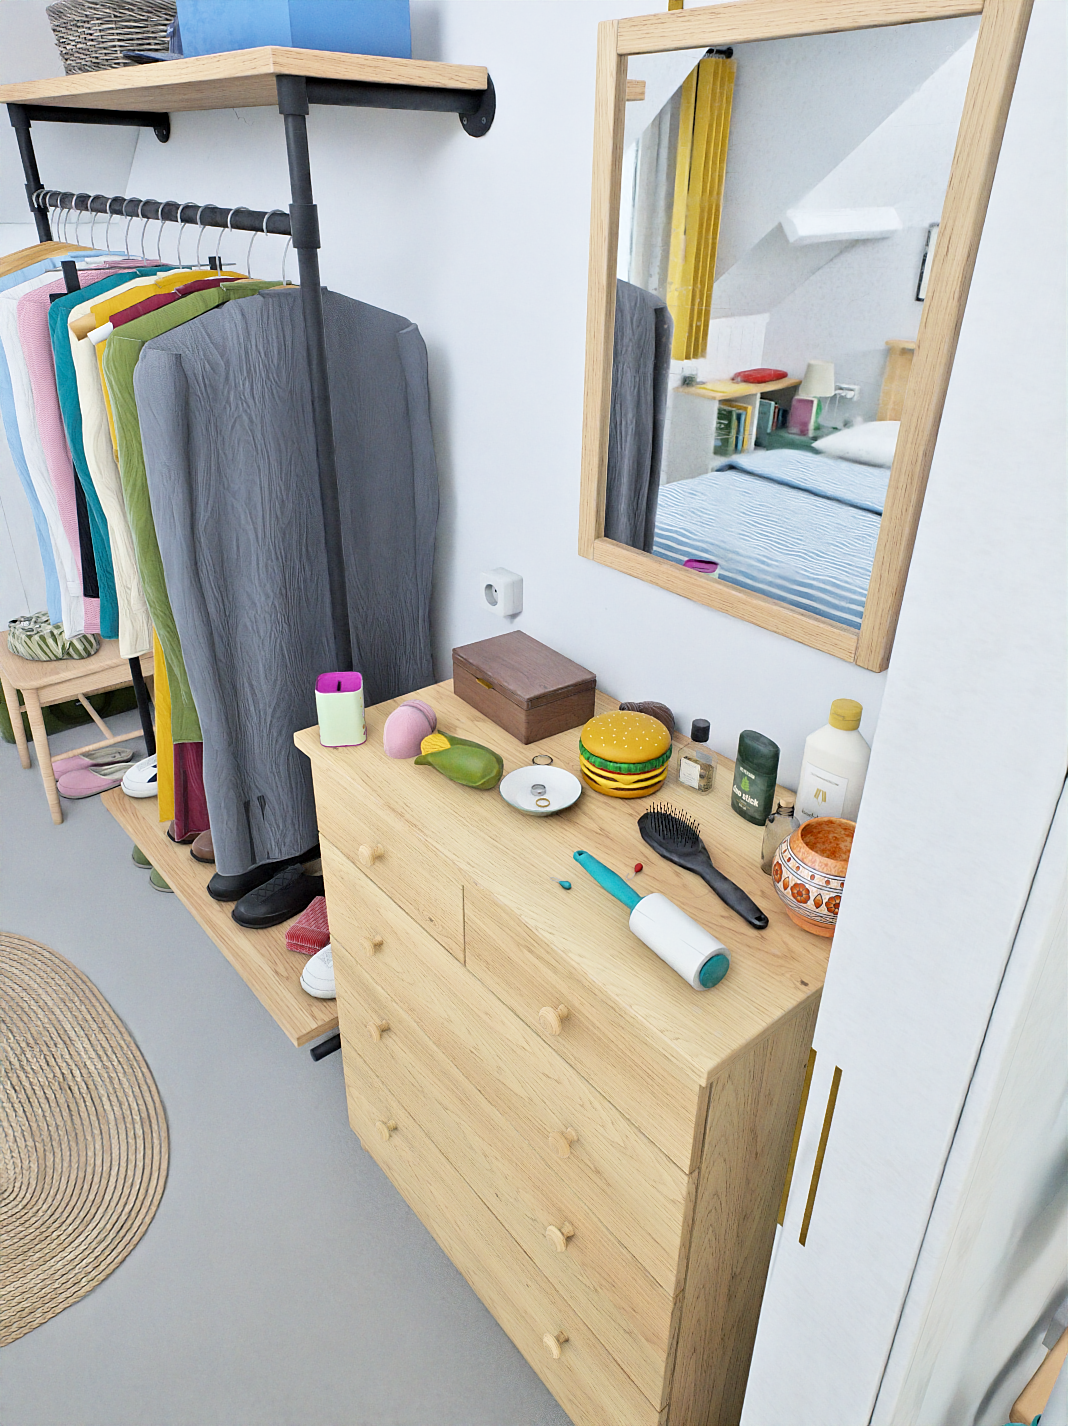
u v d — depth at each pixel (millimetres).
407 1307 1626
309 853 2338
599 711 1511
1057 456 448
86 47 1672
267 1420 1485
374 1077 1655
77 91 1650
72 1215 1759
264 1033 2131
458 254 1534
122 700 3342
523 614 1682
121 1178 1822
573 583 1553
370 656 1689
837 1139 695
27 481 1990
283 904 2179
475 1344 1577
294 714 1633
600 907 1104
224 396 1368
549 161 1332
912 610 526
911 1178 652
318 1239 1726
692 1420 1297
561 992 1093
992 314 452
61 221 2445
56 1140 1892
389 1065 1583
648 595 1429
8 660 2714
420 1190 1640
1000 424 463
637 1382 1229
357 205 1704
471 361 1587
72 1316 1615
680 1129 991
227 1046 2099
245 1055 2078
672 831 1193
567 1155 1146
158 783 1888
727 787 1325
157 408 1310
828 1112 693
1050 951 552
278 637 1552
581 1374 1352
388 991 1493
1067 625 467
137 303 1484
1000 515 475
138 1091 1991
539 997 1135
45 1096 1988
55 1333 1593
